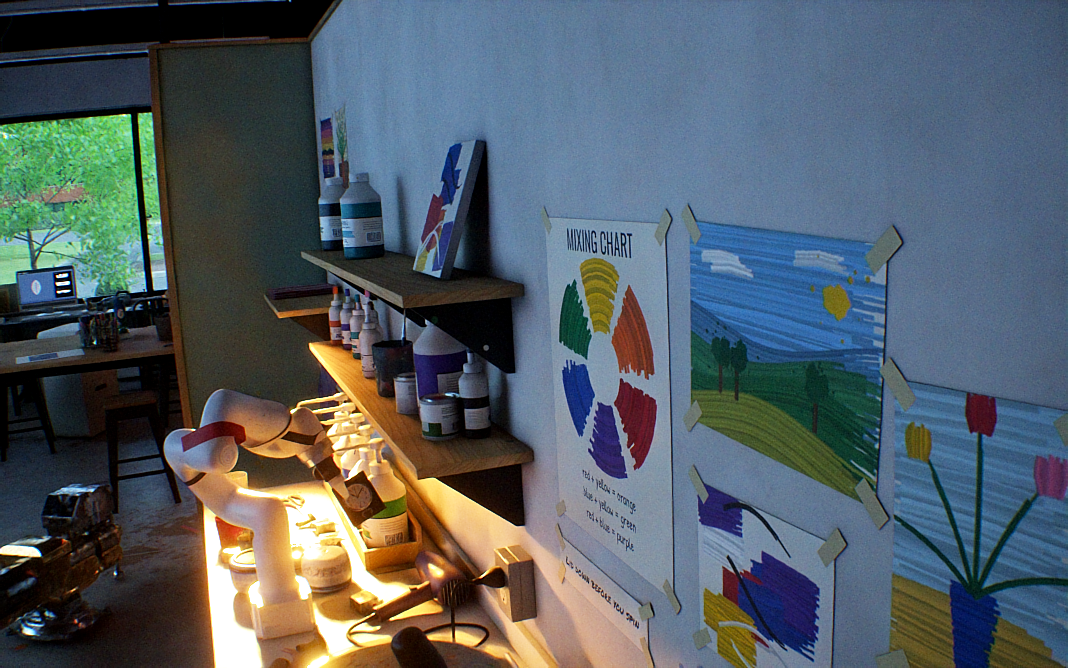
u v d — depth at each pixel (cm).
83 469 592.1
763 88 79.7
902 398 67.4
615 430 118.0
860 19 66.5
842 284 72.8
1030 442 55.9
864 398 71.7
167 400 696.9
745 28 80.9
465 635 174.7
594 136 114.1
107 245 1320.9
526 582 156.4
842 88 69.8
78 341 588.4
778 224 80.3
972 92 57.3
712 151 89.1
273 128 345.6
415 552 211.0
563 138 123.4
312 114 350.4
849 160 70.2
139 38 631.7
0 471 590.3
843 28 68.5
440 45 174.6
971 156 58.3
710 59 87.1
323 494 262.3
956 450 62.5
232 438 166.5
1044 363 54.5
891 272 67.3
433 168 188.9
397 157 219.6
